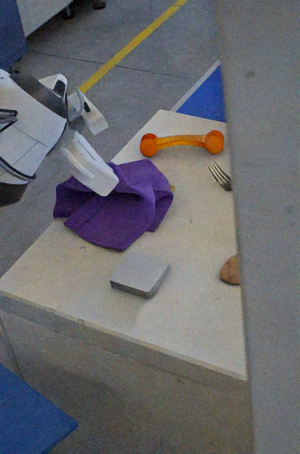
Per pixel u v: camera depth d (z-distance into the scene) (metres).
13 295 1.290
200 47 3.759
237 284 1.245
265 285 0.511
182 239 1.338
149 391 1.259
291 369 0.553
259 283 0.513
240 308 1.207
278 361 0.554
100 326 1.217
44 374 1.404
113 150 3.215
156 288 1.261
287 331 0.529
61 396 1.426
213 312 1.208
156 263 1.279
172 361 1.171
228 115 0.440
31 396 1.262
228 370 1.123
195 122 1.588
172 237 1.344
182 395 1.218
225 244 1.316
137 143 1.558
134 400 1.301
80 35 4.006
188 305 1.225
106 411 1.376
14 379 1.293
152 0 4.212
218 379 1.142
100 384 1.324
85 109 1.246
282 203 0.460
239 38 0.402
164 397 1.248
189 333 1.183
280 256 0.488
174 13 4.062
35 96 1.079
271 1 0.379
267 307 0.524
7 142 1.079
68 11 4.165
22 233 2.903
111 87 3.582
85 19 4.138
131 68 3.689
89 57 3.818
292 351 0.540
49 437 1.199
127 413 1.342
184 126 1.582
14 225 2.943
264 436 0.625
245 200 0.473
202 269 1.279
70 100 1.284
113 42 3.903
